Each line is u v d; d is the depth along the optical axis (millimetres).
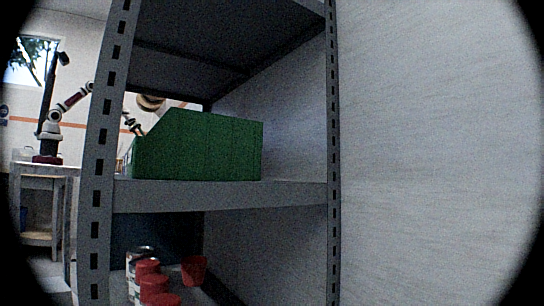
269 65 810
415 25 410
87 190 266
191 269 877
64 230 1396
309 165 604
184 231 1201
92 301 250
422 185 377
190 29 663
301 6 564
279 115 739
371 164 460
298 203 447
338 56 562
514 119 279
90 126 276
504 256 266
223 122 458
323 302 513
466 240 312
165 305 387
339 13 572
